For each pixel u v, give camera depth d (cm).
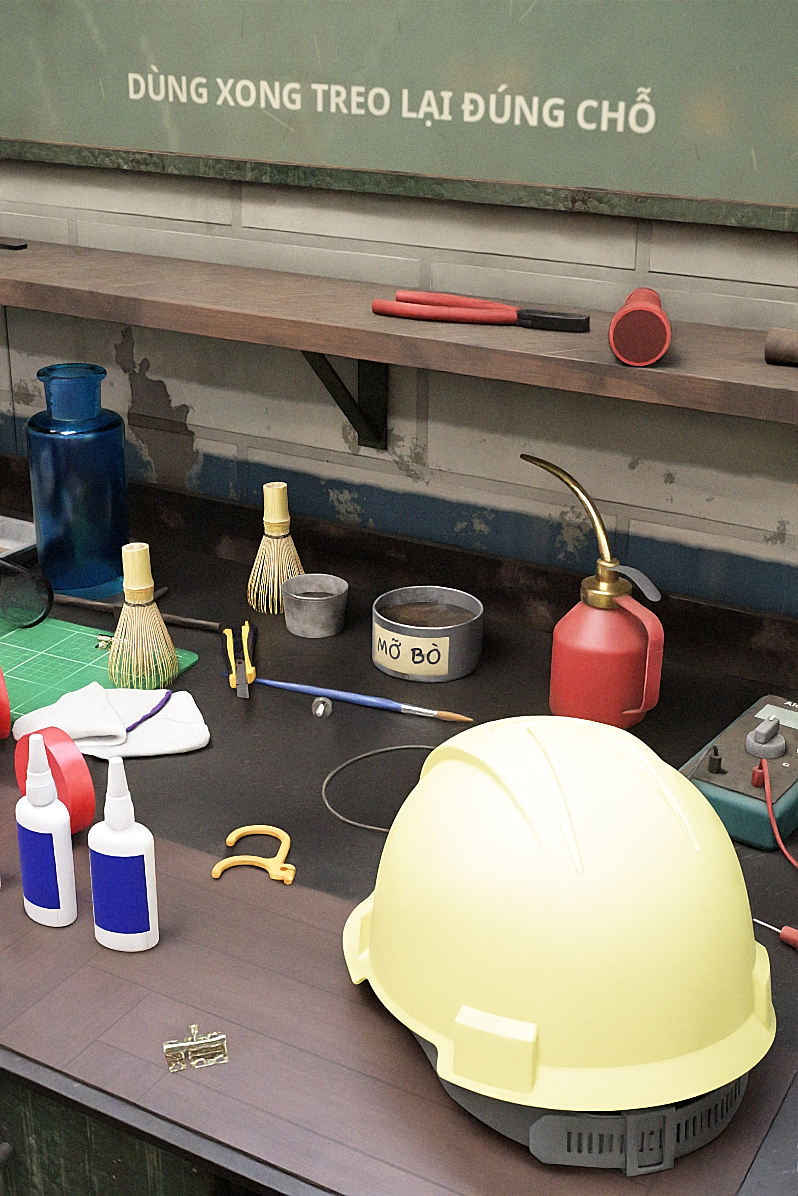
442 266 132.8
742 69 113.5
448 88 125.5
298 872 100.4
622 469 130.7
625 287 125.2
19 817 91.9
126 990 88.2
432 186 128.9
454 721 120.9
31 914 94.2
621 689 118.2
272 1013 86.4
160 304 128.0
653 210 120.1
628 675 117.9
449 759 84.3
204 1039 83.2
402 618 130.7
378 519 145.0
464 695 125.2
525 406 133.3
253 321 123.9
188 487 155.3
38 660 129.4
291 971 90.1
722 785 104.4
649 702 116.5
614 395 110.4
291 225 139.0
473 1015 75.1
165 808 107.7
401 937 79.3
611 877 74.0
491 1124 76.4
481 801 78.2
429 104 126.8
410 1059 83.0
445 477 139.8
